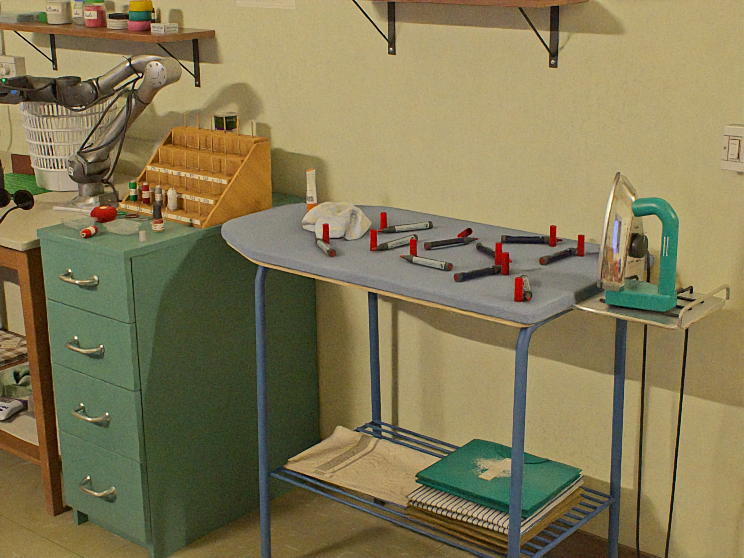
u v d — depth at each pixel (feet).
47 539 9.822
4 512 10.275
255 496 10.242
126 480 9.314
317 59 9.789
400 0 8.293
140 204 9.727
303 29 9.809
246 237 8.697
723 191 7.806
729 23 7.516
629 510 8.871
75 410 9.367
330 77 9.745
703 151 7.829
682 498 8.554
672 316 7.099
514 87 8.642
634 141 8.131
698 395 8.277
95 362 9.205
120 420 9.174
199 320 9.355
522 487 8.139
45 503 10.422
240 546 9.671
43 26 10.995
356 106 9.640
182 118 11.016
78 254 9.013
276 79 10.137
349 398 10.483
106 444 9.373
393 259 8.099
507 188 8.889
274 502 10.383
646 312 7.175
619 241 7.151
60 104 10.053
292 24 9.873
